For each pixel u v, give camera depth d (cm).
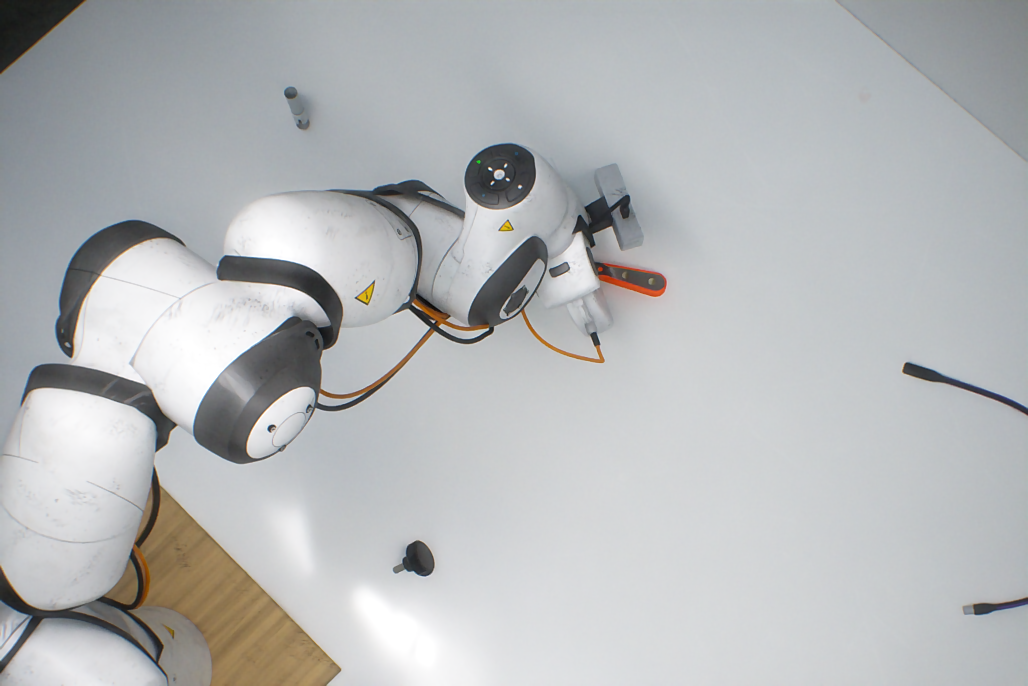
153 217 160.6
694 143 162.5
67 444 95.3
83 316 99.9
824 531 152.5
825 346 157.1
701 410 155.5
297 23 166.0
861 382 156.2
